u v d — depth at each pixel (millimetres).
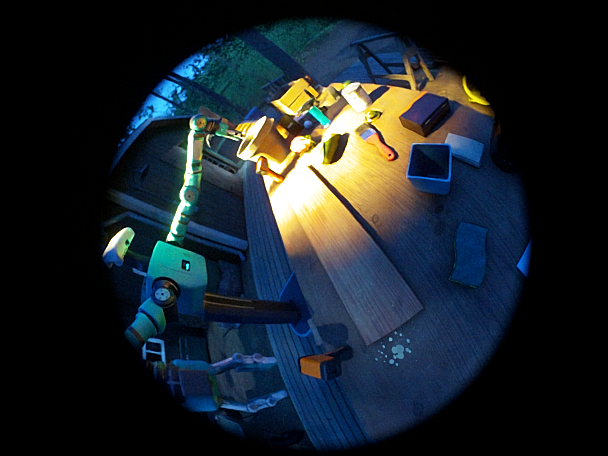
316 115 621
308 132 769
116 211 1099
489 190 215
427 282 276
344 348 321
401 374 235
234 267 2454
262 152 727
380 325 294
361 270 364
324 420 873
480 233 203
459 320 205
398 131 413
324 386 1037
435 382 182
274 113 4556
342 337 357
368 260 360
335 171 544
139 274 1854
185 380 93
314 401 1020
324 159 538
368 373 280
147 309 297
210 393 99
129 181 1263
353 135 540
